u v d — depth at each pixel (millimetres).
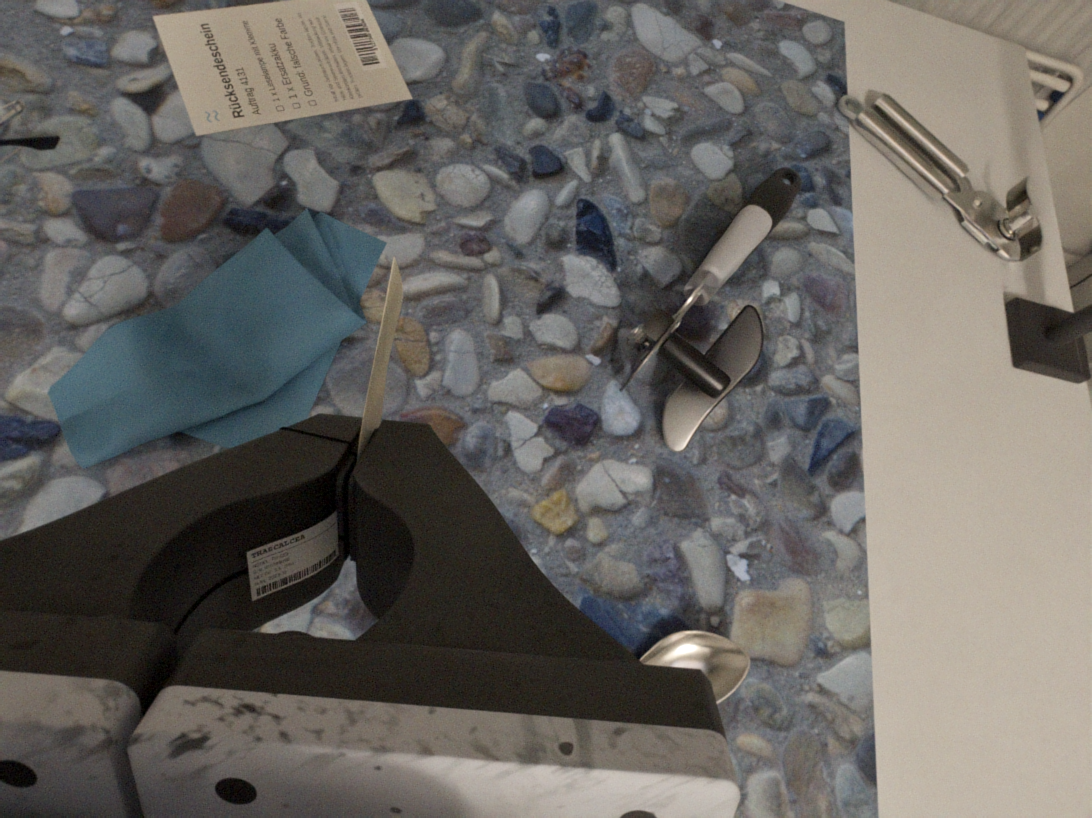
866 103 601
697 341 473
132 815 51
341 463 105
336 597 365
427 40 516
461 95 504
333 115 473
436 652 55
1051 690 438
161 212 420
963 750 411
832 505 450
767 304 498
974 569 457
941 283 544
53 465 357
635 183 511
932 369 511
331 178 455
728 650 382
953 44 659
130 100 443
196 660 52
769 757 384
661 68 560
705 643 386
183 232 419
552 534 402
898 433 483
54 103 430
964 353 523
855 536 446
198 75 460
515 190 484
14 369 370
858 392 487
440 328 434
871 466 468
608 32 561
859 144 580
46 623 54
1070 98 1158
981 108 634
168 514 85
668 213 507
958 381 512
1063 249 1677
